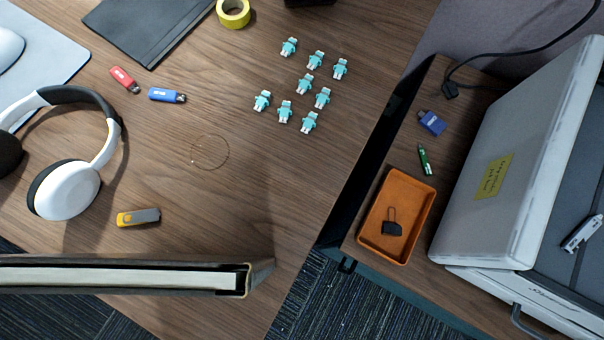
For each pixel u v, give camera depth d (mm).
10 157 391
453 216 453
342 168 406
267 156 411
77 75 449
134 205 392
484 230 357
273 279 365
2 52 432
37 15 480
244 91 441
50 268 146
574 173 354
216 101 436
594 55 362
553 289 309
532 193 317
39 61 451
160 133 422
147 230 382
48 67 448
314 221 385
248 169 406
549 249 329
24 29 467
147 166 407
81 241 379
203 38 469
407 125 556
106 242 378
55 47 458
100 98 399
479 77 585
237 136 420
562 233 334
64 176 335
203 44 466
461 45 579
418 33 471
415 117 561
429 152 540
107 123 426
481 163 456
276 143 417
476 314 462
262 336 347
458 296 470
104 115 430
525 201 317
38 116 429
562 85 365
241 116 429
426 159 529
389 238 494
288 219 386
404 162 535
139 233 381
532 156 344
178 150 414
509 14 490
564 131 334
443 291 472
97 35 470
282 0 490
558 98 358
